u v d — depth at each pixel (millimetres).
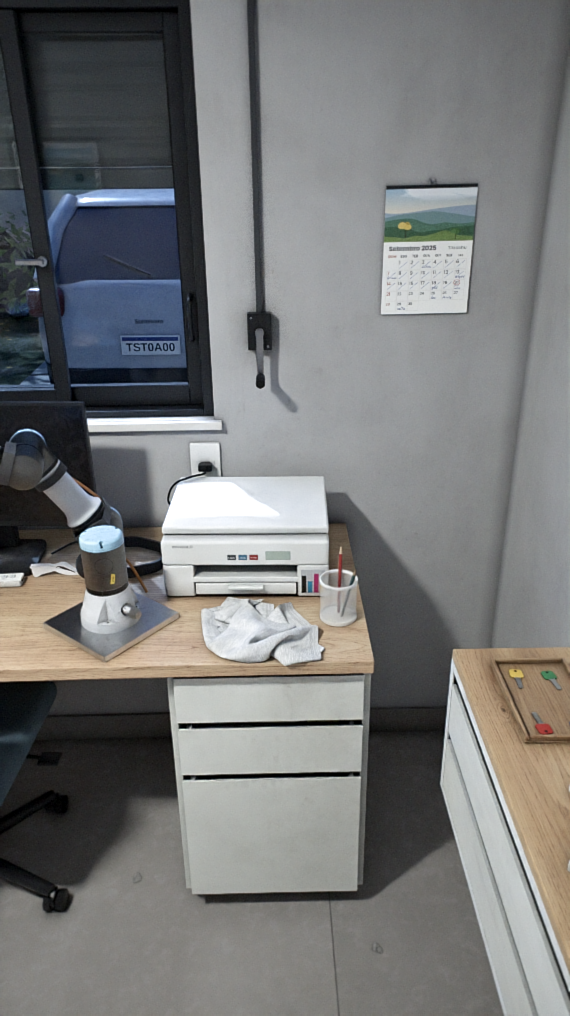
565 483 1689
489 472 2065
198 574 1752
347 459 2044
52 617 1674
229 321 1883
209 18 1617
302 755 1664
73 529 1667
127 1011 1667
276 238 1802
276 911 1871
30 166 1768
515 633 2065
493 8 1617
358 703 1605
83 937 1822
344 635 1618
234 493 1885
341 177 1748
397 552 2167
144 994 1699
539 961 973
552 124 1709
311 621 1668
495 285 1855
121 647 1569
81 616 1633
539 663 1350
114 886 1943
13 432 1787
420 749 2361
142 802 2188
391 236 1798
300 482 1941
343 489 2081
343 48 1642
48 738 2426
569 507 1669
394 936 1809
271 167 1737
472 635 2292
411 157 1732
